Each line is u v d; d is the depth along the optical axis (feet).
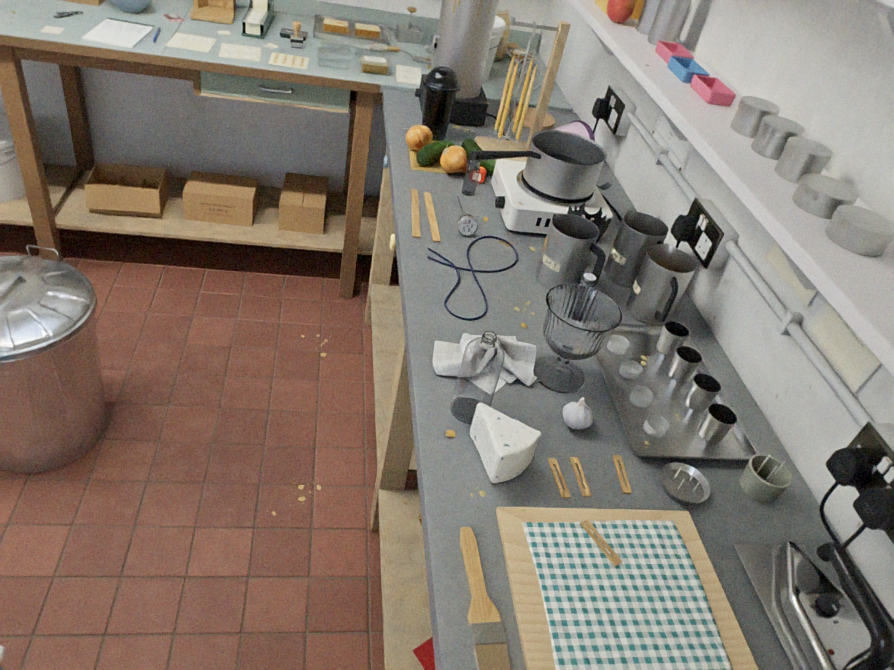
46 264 6.154
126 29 7.179
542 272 4.776
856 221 3.016
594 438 3.746
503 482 3.406
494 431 3.352
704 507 3.498
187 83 9.043
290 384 7.804
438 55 6.488
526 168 5.389
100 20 7.316
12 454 6.166
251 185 8.959
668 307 4.389
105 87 8.978
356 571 6.164
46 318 5.613
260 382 7.751
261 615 5.716
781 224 3.128
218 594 5.793
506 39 8.375
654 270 4.443
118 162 9.655
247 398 7.534
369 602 5.971
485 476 3.417
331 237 9.062
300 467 6.941
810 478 3.750
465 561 2.994
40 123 9.204
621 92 6.360
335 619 5.794
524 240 5.254
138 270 8.920
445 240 5.064
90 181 8.547
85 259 8.915
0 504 6.094
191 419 7.182
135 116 9.256
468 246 5.028
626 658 2.760
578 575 3.020
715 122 4.057
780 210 3.245
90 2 7.604
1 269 5.938
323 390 7.817
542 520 3.220
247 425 7.244
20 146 7.446
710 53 5.002
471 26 6.212
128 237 9.433
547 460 3.567
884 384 3.309
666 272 4.396
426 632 5.151
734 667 2.814
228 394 7.534
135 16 7.585
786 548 3.195
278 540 6.273
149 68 7.073
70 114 8.905
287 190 9.014
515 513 3.225
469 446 3.551
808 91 3.960
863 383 3.433
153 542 6.056
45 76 8.823
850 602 3.007
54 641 5.298
